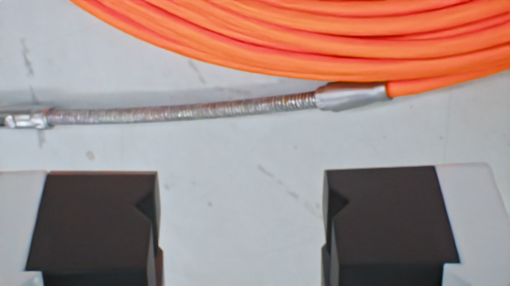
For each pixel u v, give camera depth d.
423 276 0.097
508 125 0.279
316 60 0.279
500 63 0.264
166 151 0.328
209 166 0.324
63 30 0.329
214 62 0.300
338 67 0.276
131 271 0.096
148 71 0.321
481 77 0.277
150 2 0.297
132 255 0.098
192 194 0.330
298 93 0.298
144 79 0.322
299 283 0.325
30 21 0.333
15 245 0.098
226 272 0.335
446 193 0.105
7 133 0.353
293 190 0.314
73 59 0.331
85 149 0.342
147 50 0.318
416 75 0.276
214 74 0.311
